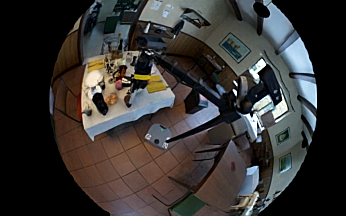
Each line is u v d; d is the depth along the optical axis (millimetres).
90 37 1037
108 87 473
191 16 1553
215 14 1636
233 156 776
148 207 402
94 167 385
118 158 717
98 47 1221
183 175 1024
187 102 1781
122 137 911
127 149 863
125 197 367
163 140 1076
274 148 1754
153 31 1399
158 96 695
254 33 1476
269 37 993
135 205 334
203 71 3506
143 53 292
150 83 717
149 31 1296
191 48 3022
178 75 380
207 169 1269
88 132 278
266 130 2126
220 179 526
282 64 1144
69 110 396
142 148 991
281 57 1072
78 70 677
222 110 431
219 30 2336
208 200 342
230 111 379
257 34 1411
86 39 880
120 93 516
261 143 2309
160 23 1429
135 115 578
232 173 623
